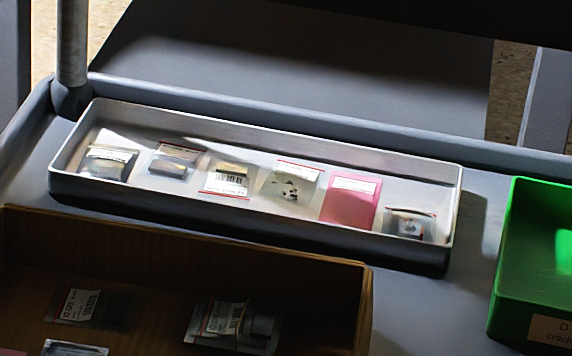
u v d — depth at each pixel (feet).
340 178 3.416
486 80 5.972
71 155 3.387
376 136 3.556
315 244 3.175
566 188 3.295
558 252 3.243
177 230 3.186
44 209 2.922
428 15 1.608
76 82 3.539
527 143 4.870
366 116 5.598
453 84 5.910
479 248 3.242
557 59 4.685
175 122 3.522
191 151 3.458
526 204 3.343
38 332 2.810
